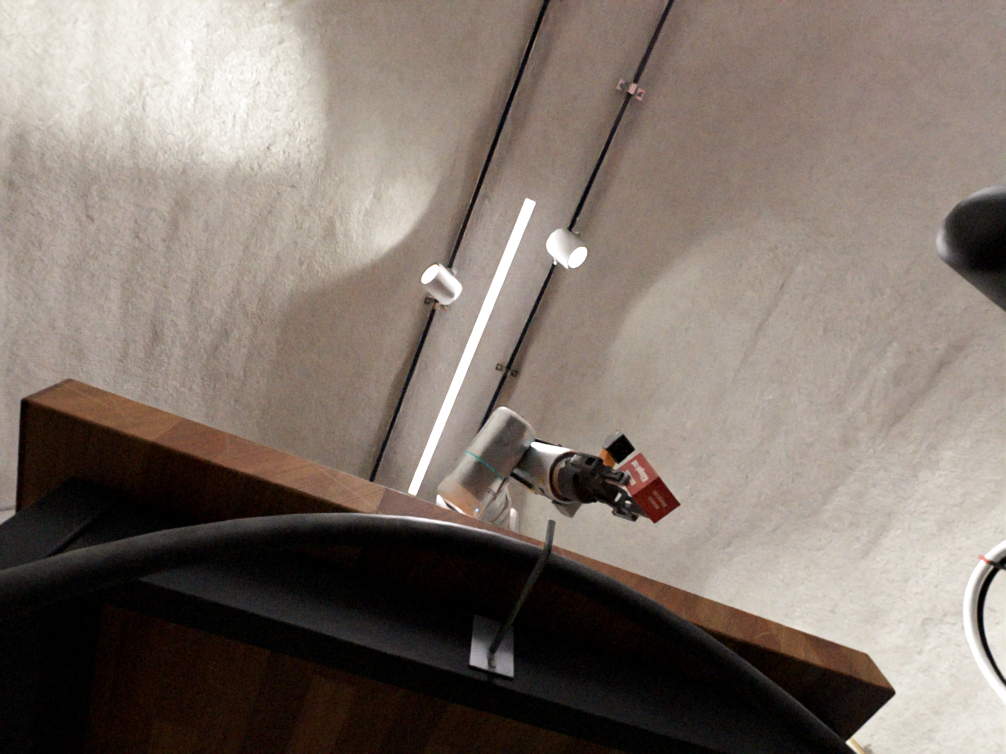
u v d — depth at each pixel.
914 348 1.981
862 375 2.092
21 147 1.659
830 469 2.167
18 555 0.283
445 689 0.338
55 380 2.087
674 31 2.160
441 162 2.323
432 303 2.560
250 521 0.271
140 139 1.843
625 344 2.577
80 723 0.428
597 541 2.851
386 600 0.362
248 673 0.419
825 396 2.180
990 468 1.805
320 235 2.338
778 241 2.215
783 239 2.205
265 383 2.583
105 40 1.660
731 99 2.186
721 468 2.457
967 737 1.774
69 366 2.088
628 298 2.513
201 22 1.779
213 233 2.137
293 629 0.317
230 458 0.352
